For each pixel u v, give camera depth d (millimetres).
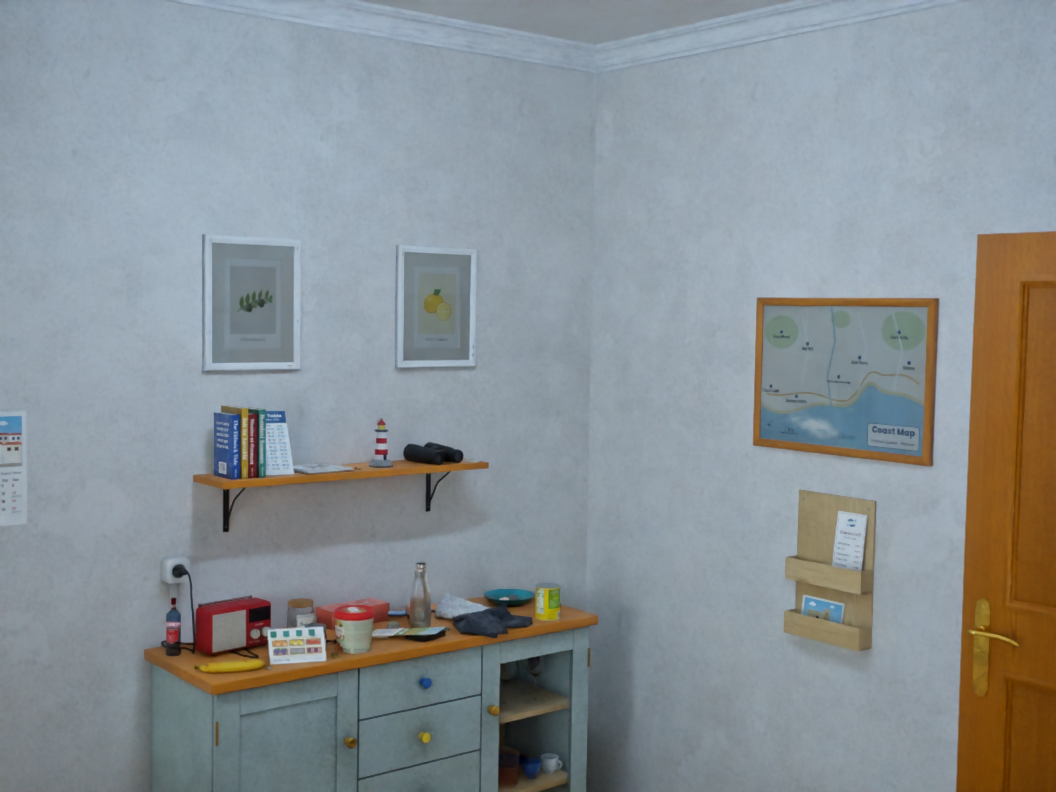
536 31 4262
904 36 3589
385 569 4146
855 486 3760
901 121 3604
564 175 4495
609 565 4583
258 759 3443
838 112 3766
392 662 3677
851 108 3730
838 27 3757
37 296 3421
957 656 3522
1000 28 3369
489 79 4272
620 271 4492
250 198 3774
